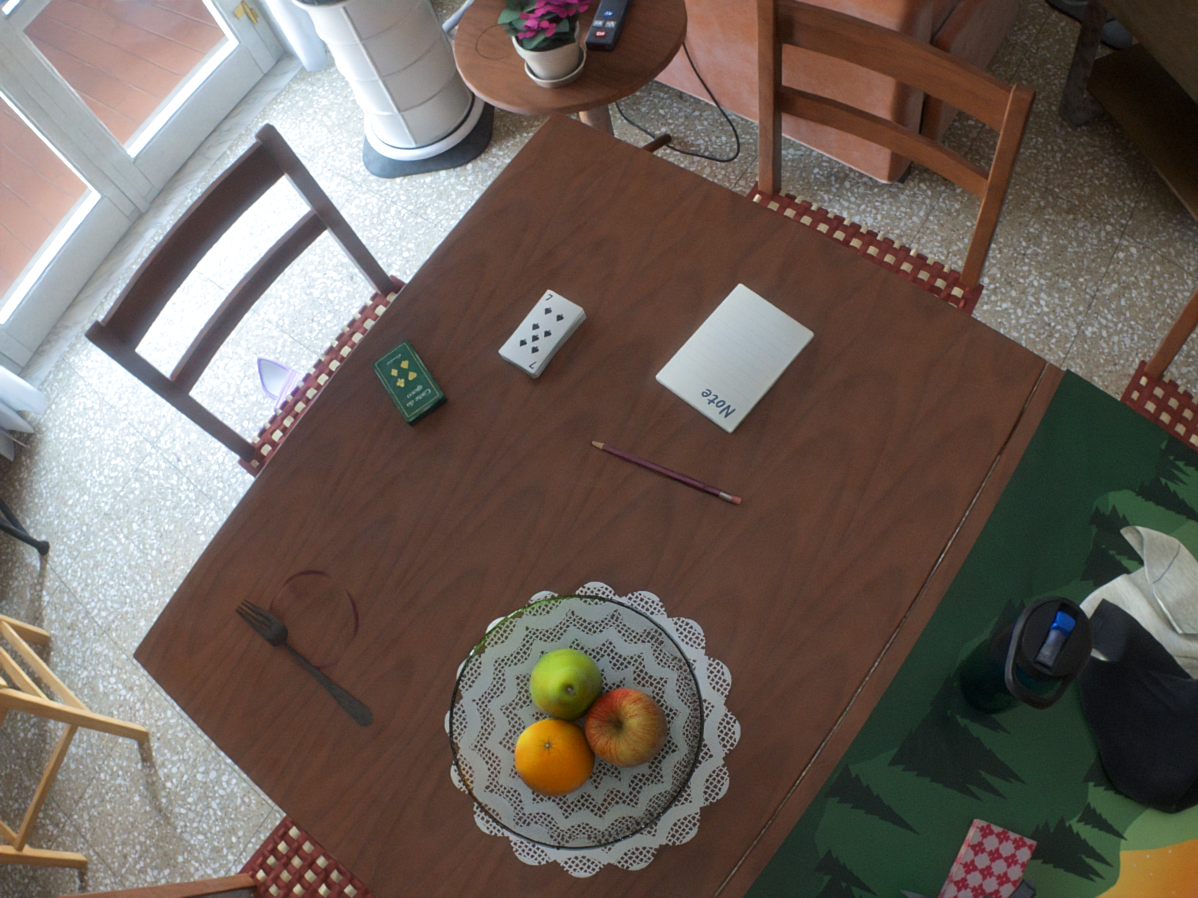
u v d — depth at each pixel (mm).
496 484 1038
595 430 1038
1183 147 1681
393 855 918
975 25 1618
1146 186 1841
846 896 824
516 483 1034
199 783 1784
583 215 1139
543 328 1077
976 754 845
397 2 1776
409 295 1146
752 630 933
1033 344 1772
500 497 1032
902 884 817
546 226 1143
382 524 1048
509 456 1047
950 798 836
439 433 1073
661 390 1040
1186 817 772
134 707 1869
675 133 2103
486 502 1033
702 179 1126
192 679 1027
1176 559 852
